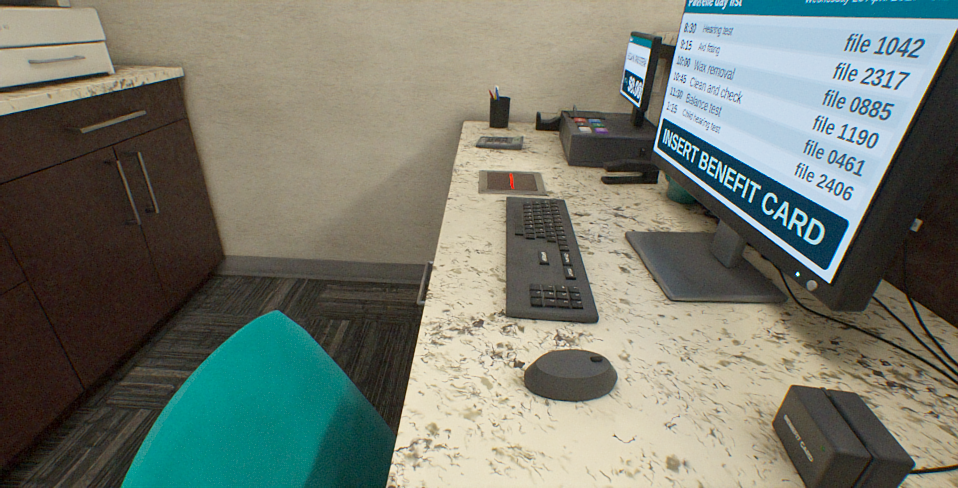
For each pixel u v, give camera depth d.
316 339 1.716
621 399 0.510
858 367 0.561
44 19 1.238
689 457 0.444
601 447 0.453
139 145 1.508
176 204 1.704
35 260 1.174
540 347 0.586
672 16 1.515
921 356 0.582
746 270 0.739
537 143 1.450
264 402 0.467
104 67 1.419
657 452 0.449
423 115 1.722
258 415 0.453
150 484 0.325
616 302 0.678
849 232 0.467
